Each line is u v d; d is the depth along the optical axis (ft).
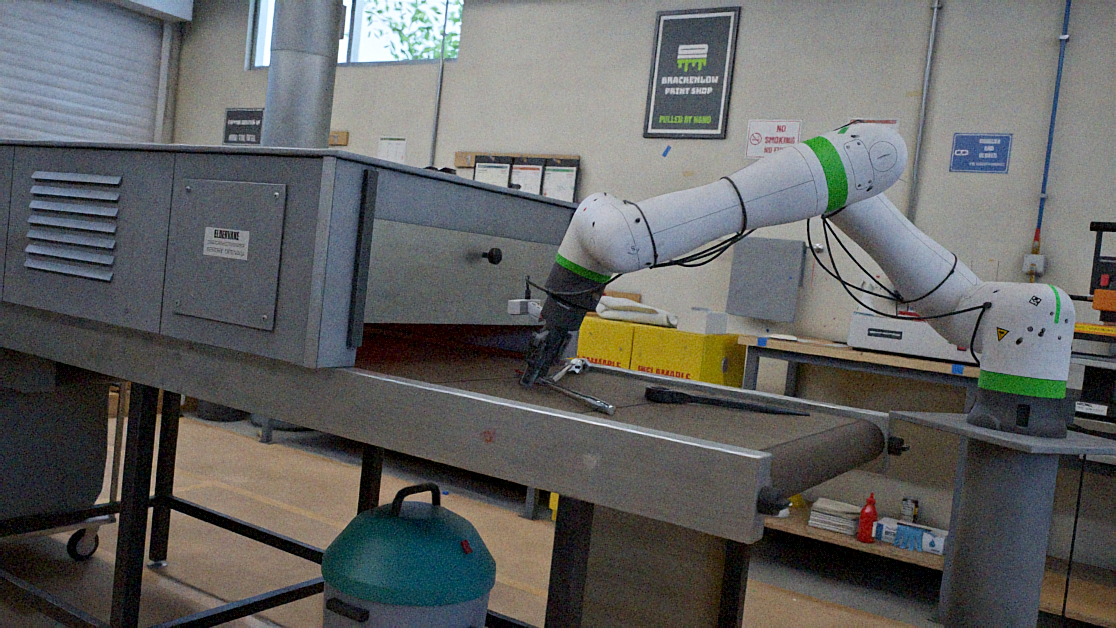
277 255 5.200
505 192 6.235
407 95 17.623
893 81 12.830
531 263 6.601
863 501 12.934
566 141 15.683
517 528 12.603
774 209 4.876
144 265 5.888
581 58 15.556
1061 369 5.091
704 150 14.326
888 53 12.873
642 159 14.901
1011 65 12.038
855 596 11.280
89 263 6.213
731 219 4.870
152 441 6.231
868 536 11.237
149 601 8.820
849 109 13.146
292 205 5.166
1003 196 12.058
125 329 6.221
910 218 12.602
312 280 5.036
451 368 6.070
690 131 14.431
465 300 6.021
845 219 5.621
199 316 5.558
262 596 7.276
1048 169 11.678
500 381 5.679
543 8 15.989
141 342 6.123
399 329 7.902
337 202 5.028
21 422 8.903
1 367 8.112
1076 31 11.648
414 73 17.539
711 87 14.256
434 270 5.729
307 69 6.867
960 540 5.320
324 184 5.002
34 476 9.057
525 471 4.460
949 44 12.449
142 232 5.907
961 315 5.554
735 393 6.281
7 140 6.751
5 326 7.046
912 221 12.658
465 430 4.660
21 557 9.582
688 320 12.034
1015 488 5.095
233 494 12.746
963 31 12.358
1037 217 11.841
